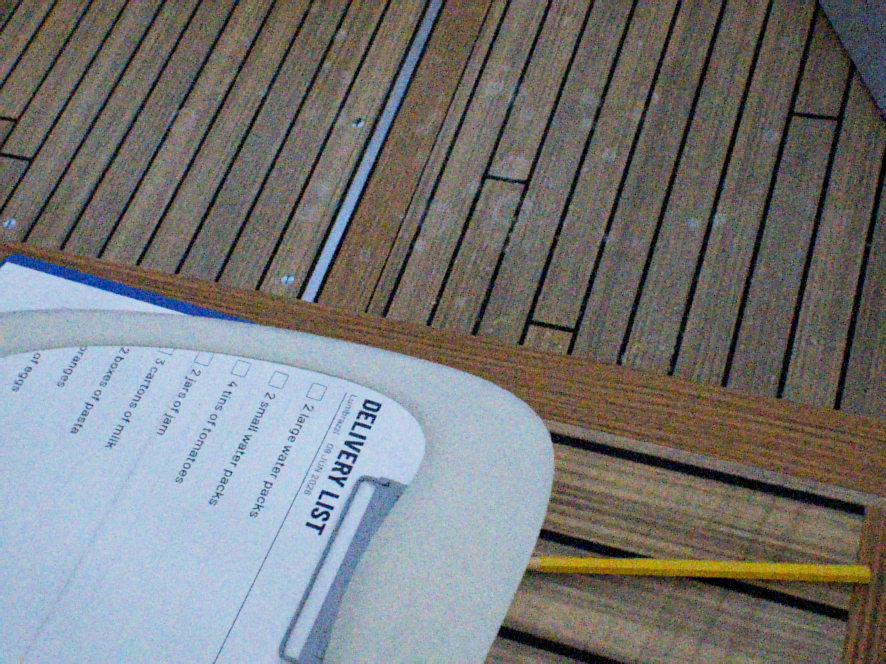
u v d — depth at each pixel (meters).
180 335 0.318
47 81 1.408
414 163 1.239
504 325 1.113
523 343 1.098
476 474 0.241
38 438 0.611
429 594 0.208
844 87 1.183
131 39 1.420
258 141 1.297
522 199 1.187
